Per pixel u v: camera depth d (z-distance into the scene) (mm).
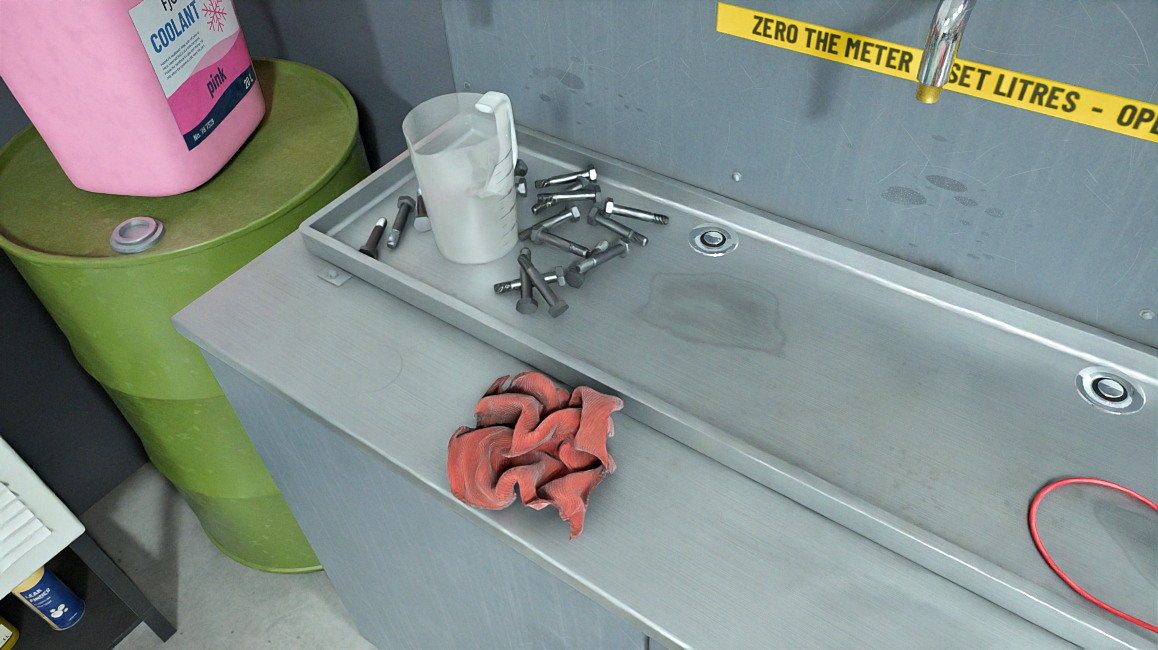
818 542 668
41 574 1442
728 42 827
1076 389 759
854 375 784
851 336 821
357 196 995
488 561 788
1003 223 772
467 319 834
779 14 776
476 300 885
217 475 1465
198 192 1229
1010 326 815
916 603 628
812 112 819
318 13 1453
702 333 834
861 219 863
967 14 528
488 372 818
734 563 658
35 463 1704
